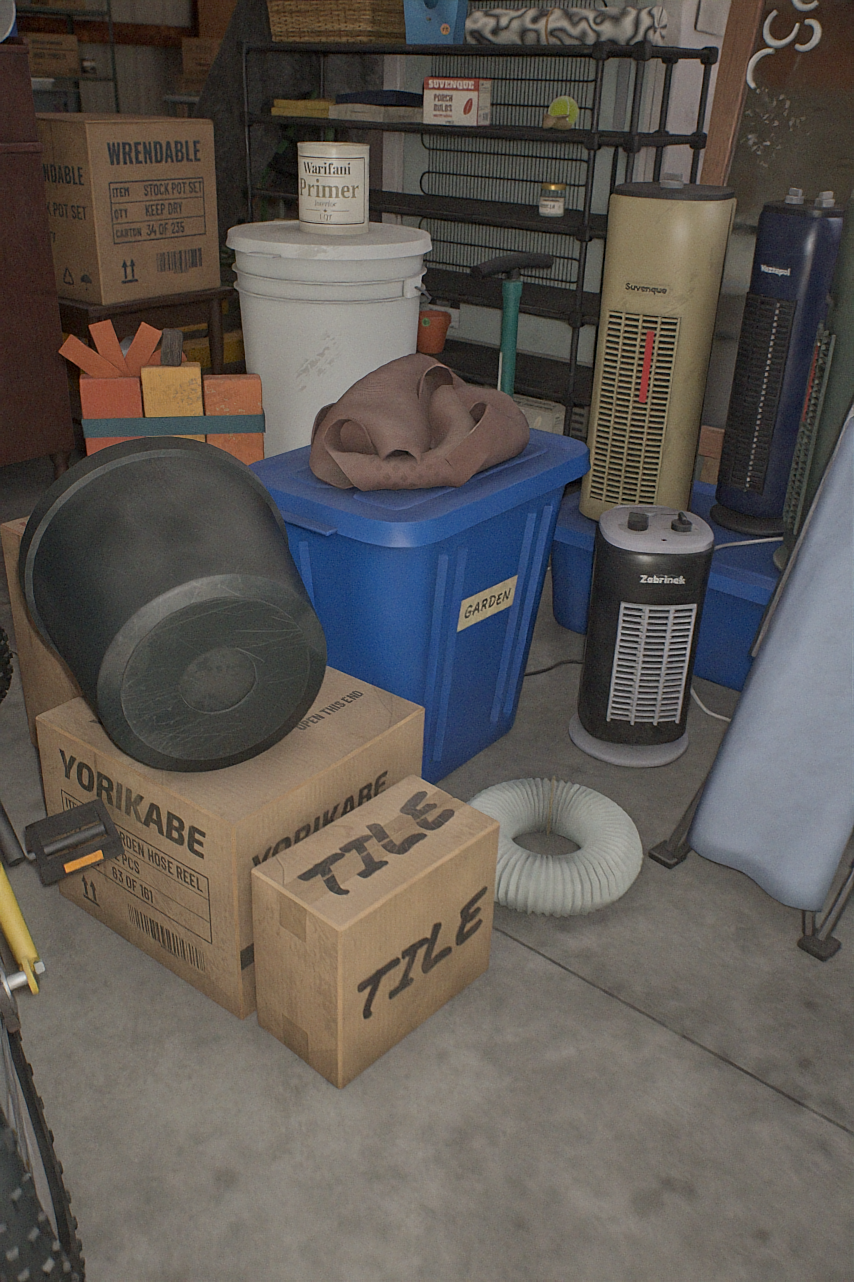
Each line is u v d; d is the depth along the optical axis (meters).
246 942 1.204
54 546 1.208
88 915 1.396
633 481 1.978
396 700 1.362
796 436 1.948
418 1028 1.244
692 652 1.674
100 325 1.579
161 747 1.157
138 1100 1.148
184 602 1.081
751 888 1.478
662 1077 1.192
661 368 1.884
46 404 2.712
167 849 1.216
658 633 1.624
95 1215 1.032
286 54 3.808
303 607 1.143
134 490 1.194
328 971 1.100
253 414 1.671
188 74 8.794
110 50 8.826
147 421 1.642
